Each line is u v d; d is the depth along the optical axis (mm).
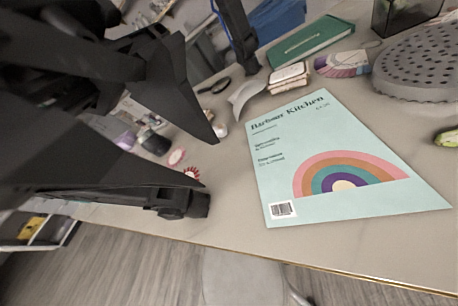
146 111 2993
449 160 169
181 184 80
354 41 357
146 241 1399
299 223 208
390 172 186
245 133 386
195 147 482
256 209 258
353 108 265
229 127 441
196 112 102
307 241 197
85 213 682
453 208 149
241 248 236
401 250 152
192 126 113
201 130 113
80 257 1887
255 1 1718
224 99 561
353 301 582
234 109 436
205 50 1487
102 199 191
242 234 248
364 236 172
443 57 206
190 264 1034
